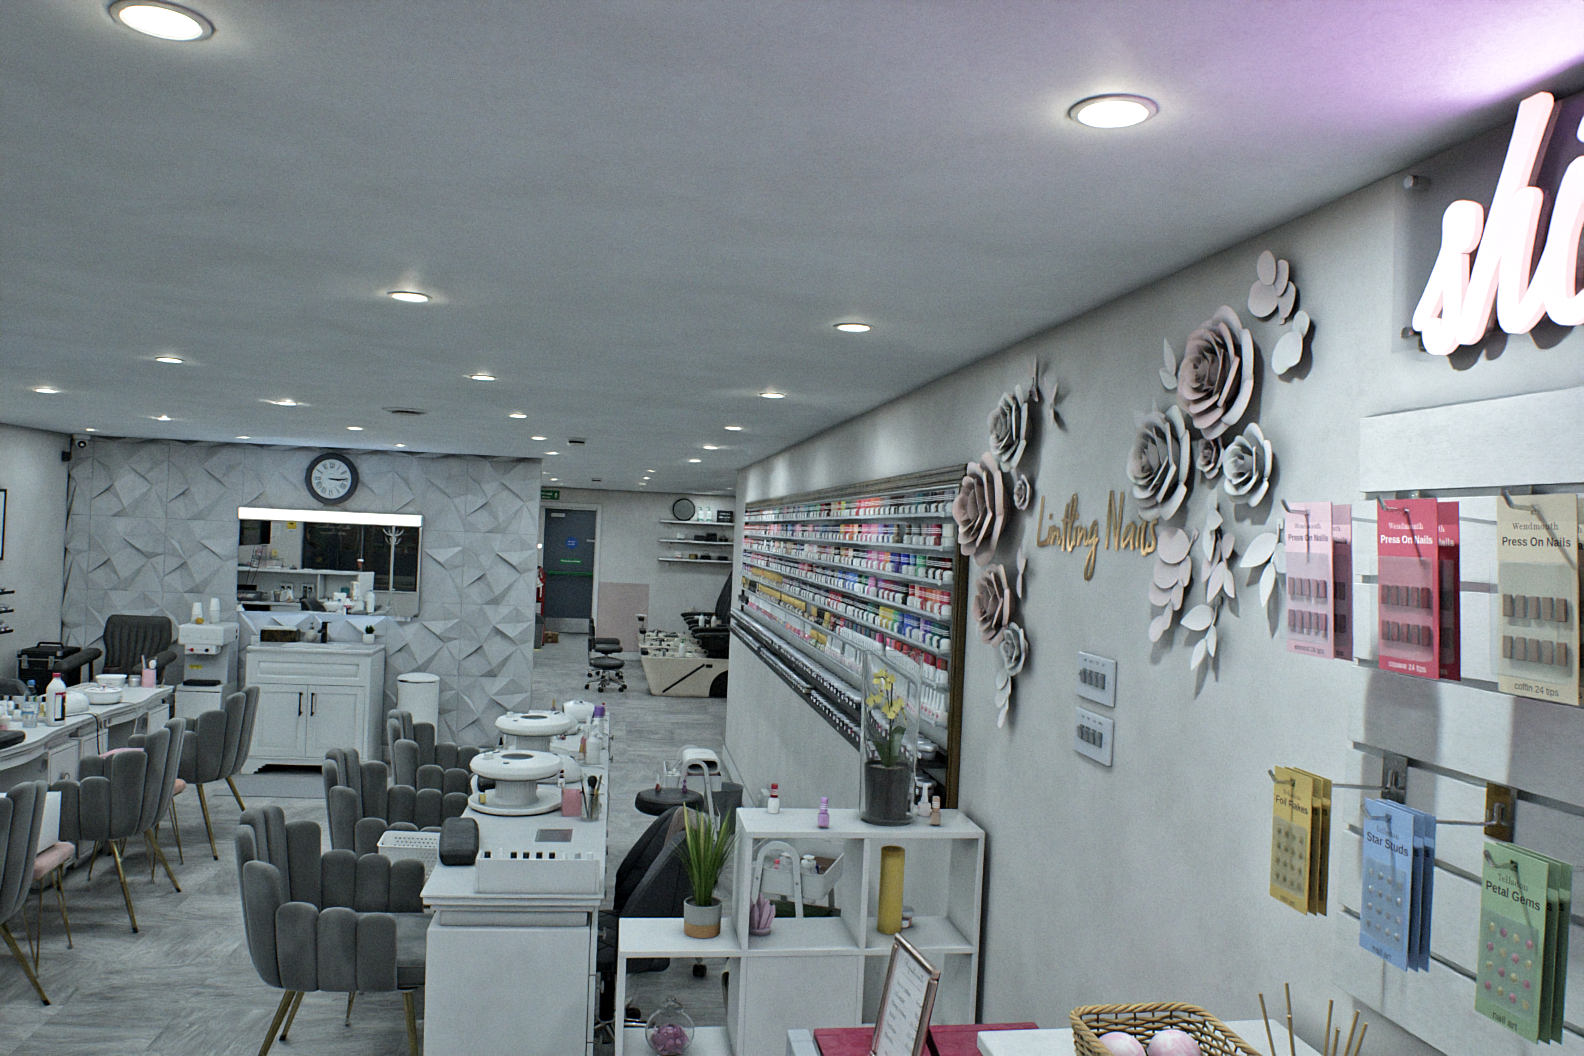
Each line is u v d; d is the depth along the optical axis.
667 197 1.597
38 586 7.436
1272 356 1.557
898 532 3.582
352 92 1.234
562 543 18.267
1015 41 1.040
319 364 3.555
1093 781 2.116
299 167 1.514
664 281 2.149
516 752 4.203
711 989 4.373
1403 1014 1.195
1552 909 0.872
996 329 2.481
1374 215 1.370
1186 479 1.820
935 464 3.293
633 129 1.325
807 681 4.910
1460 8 0.916
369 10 1.027
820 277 2.058
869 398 3.837
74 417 6.199
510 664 8.279
